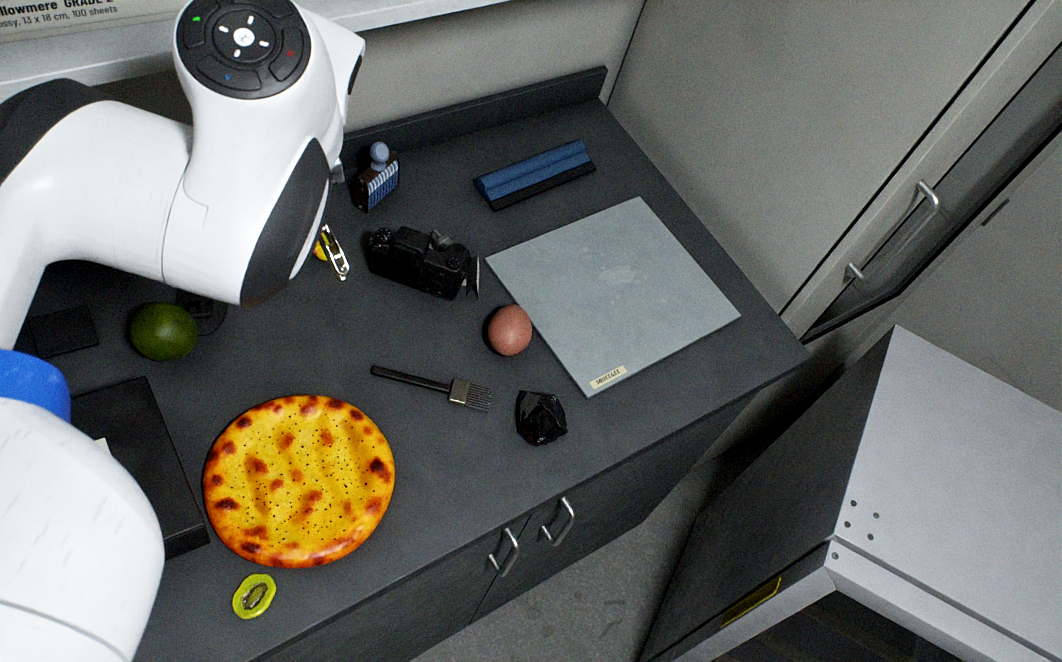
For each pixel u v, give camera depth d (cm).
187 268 48.3
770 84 119.7
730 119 128.5
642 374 118.0
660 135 143.2
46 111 45.9
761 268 135.0
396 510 99.5
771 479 154.4
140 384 93.4
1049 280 160.1
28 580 32.8
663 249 130.2
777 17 114.4
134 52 66.0
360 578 94.5
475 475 104.2
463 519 100.9
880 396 124.0
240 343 106.1
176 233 47.1
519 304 118.4
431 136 129.8
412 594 115.8
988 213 154.9
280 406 100.7
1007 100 104.9
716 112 130.4
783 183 124.6
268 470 96.9
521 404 108.2
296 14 46.2
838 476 119.9
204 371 103.0
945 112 100.2
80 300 104.1
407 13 77.5
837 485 118.3
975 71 95.4
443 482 102.7
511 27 122.6
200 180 46.4
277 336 107.8
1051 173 152.4
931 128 102.7
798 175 121.6
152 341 96.9
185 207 46.8
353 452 100.7
